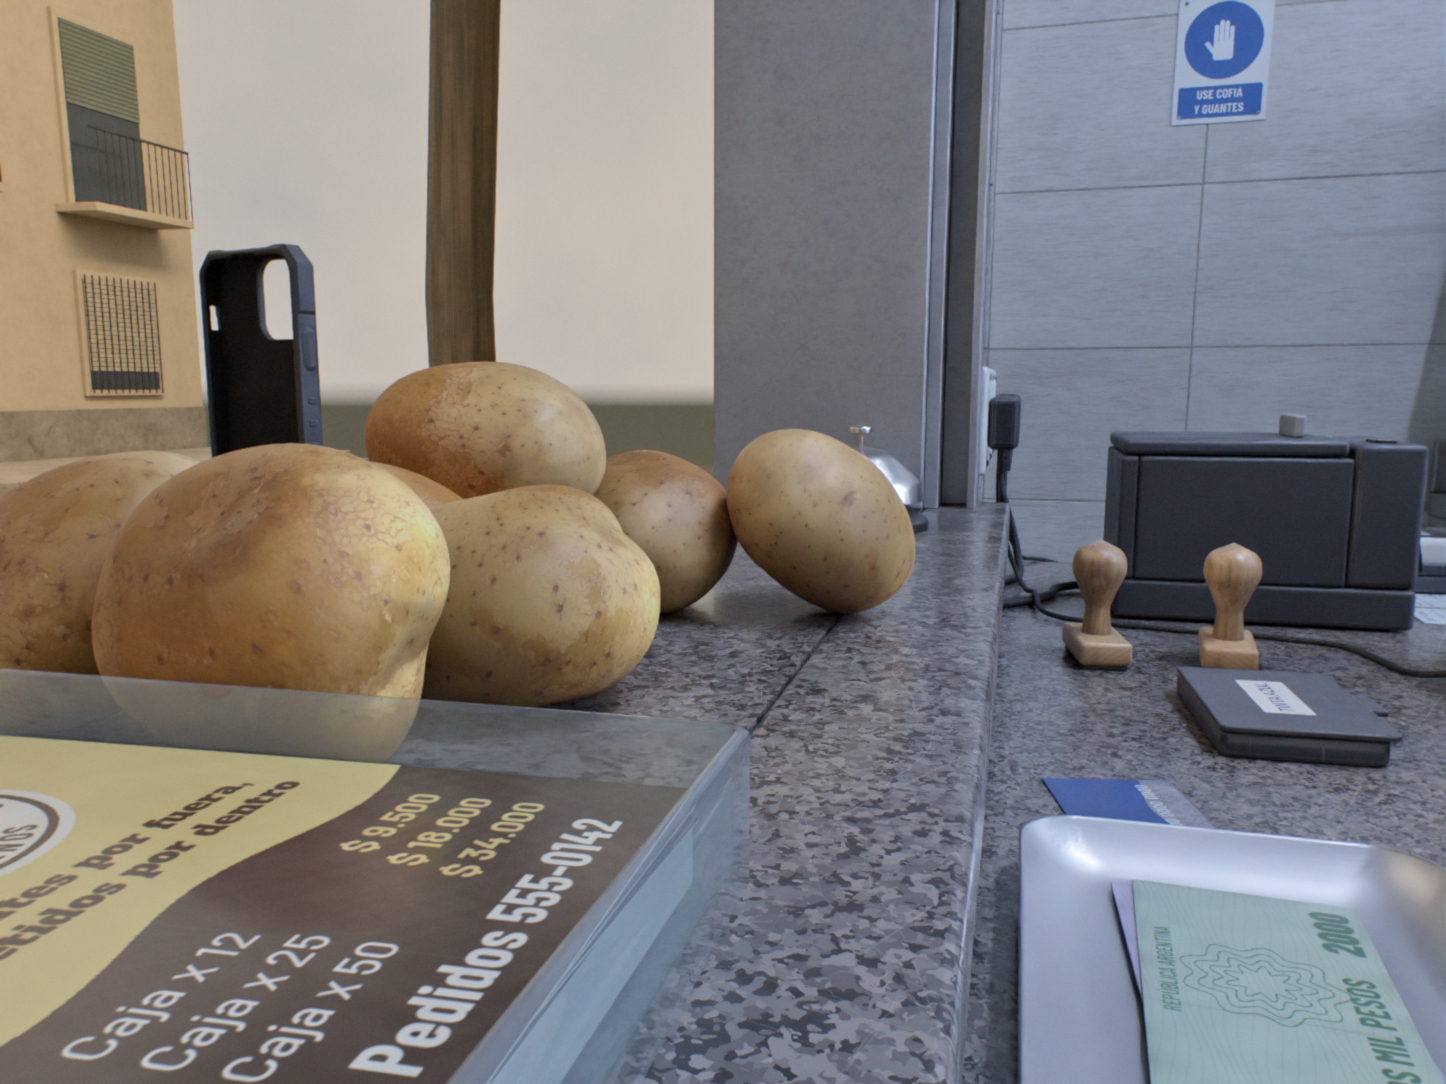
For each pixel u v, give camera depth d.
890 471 0.681
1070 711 0.594
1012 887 0.387
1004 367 2.153
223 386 0.590
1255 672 0.614
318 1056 0.122
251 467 0.250
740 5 0.792
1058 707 0.601
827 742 0.286
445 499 0.355
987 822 0.444
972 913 0.225
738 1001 0.167
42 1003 0.133
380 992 0.135
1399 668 0.674
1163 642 0.753
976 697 0.327
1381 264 1.974
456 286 4.272
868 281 0.796
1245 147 2.001
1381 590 0.781
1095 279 2.092
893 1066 0.151
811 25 0.782
